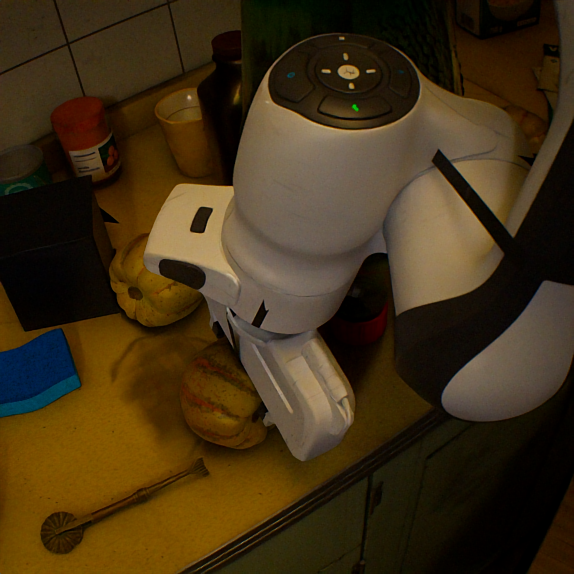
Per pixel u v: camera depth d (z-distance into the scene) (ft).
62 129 2.819
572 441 3.139
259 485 1.898
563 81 0.688
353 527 2.231
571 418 2.859
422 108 0.985
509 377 0.947
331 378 1.423
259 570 2.080
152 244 1.454
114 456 2.080
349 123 0.966
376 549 2.498
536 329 0.883
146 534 1.878
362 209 1.087
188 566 1.781
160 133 3.225
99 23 2.904
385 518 2.331
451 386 1.003
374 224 1.150
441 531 2.823
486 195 1.024
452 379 0.994
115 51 3.018
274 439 1.987
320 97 0.988
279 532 1.902
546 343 0.898
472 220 1.013
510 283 0.847
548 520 2.596
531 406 1.007
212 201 1.476
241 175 1.183
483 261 0.918
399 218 1.142
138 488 1.985
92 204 2.356
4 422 2.268
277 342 1.525
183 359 2.271
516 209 0.822
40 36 2.827
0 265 2.304
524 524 3.677
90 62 2.999
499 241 0.859
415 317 1.035
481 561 3.698
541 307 0.856
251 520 1.831
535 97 2.801
